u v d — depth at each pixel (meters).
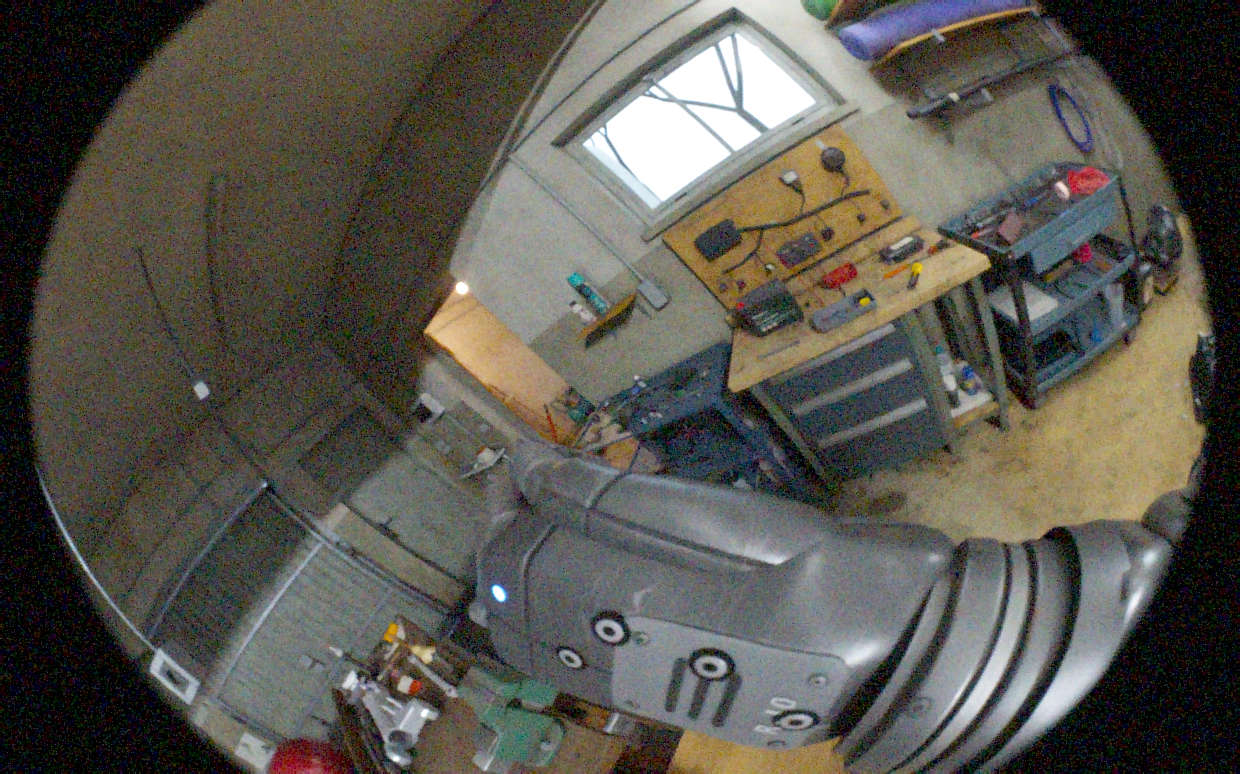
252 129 0.555
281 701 0.674
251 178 0.765
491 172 1.329
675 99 1.045
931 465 1.079
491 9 0.775
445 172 1.391
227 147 0.513
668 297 1.483
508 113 1.144
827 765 0.120
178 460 1.208
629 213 1.348
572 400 4.502
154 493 0.891
